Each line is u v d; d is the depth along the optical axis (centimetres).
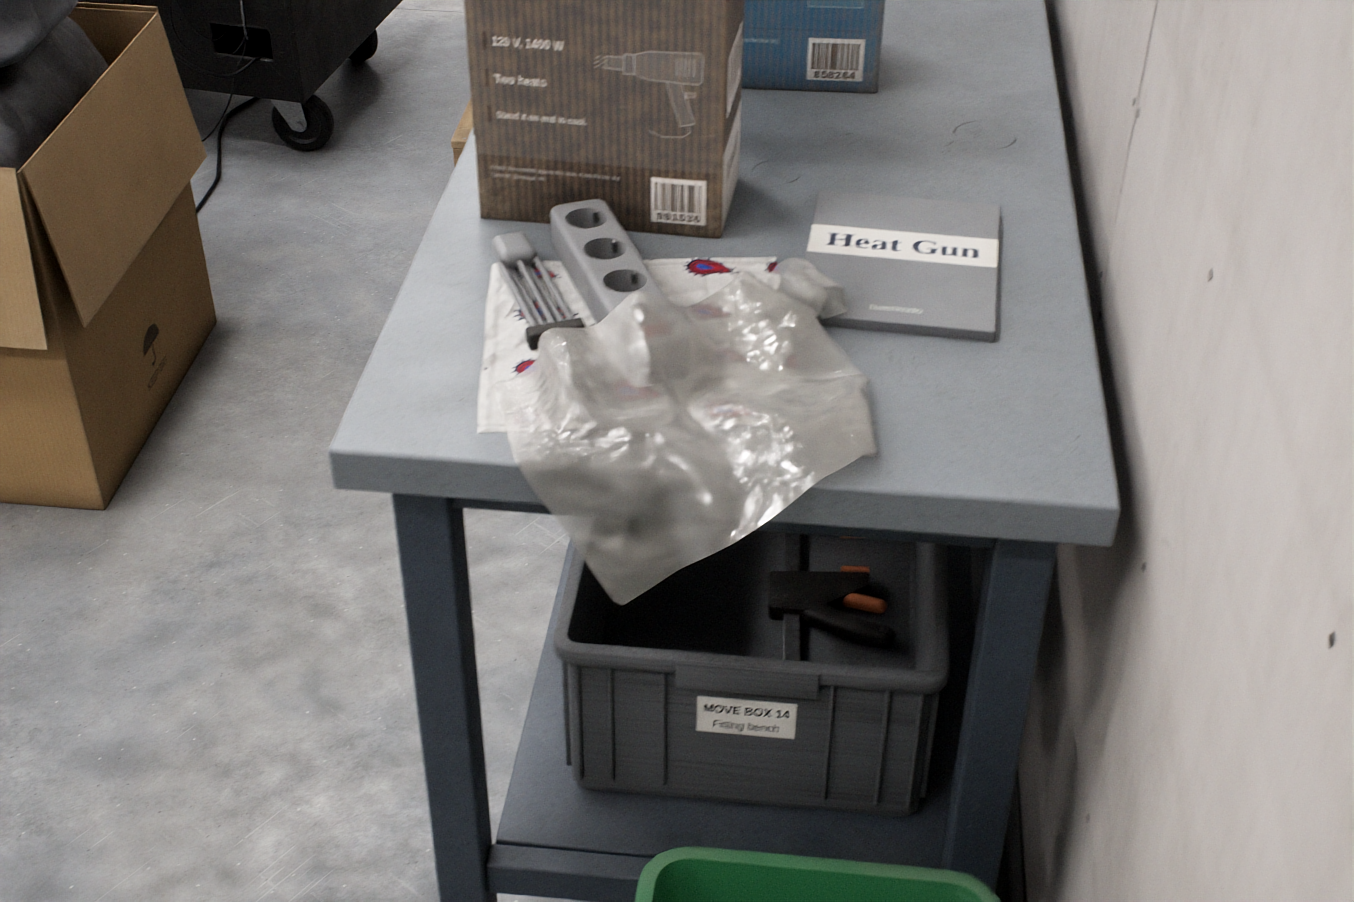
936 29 204.9
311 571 251.8
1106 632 154.0
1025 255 163.5
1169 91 142.7
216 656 237.7
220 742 225.0
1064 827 170.3
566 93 158.8
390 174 348.4
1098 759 153.6
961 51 200.0
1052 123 185.5
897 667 196.2
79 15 271.4
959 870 166.8
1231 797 106.0
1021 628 147.3
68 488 260.7
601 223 162.0
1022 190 173.7
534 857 176.4
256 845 211.5
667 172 162.0
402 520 147.6
